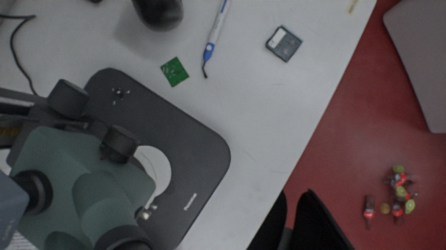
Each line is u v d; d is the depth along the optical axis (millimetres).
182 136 466
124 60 502
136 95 468
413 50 1126
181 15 424
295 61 504
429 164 1248
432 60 1032
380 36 1271
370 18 1274
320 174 1244
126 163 256
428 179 1245
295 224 662
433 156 1250
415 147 1251
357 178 1244
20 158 202
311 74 503
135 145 252
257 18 507
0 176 147
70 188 202
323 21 508
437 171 1247
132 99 468
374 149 1250
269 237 776
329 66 504
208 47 485
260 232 776
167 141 465
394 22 1169
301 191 1241
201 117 499
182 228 460
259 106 501
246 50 504
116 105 467
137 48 503
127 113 467
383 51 1268
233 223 493
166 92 501
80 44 503
